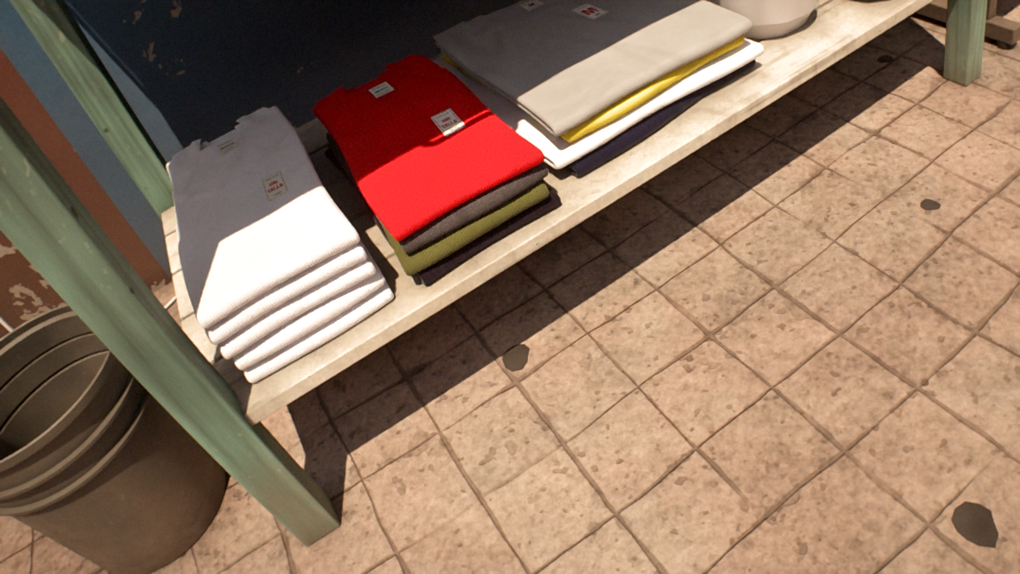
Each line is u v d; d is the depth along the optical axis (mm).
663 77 801
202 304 604
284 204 694
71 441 618
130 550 706
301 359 668
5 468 582
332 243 634
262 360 655
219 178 774
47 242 466
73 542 677
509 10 998
